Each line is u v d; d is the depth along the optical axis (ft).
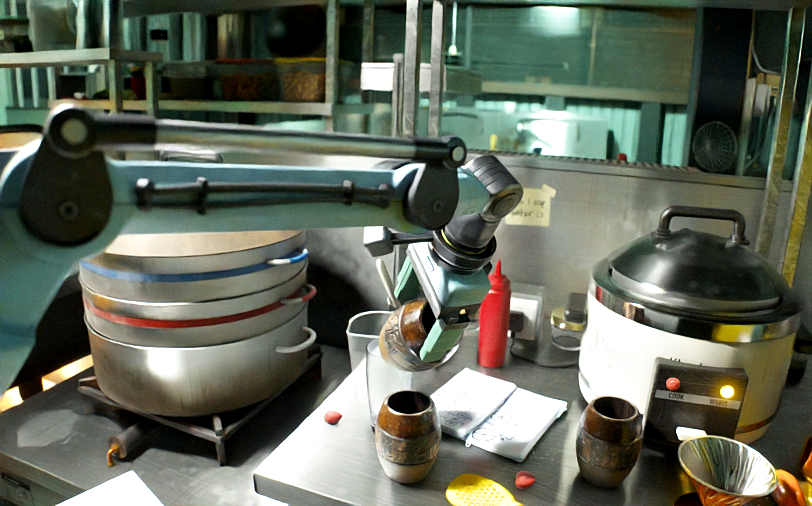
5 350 0.856
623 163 3.920
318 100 4.845
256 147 0.987
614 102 12.807
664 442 2.368
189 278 2.871
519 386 3.077
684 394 2.220
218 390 3.079
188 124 0.907
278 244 3.224
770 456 2.395
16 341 0.902
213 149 0.944
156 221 1.001
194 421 3.488
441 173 1.341
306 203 1.194
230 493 2.842
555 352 3.522
